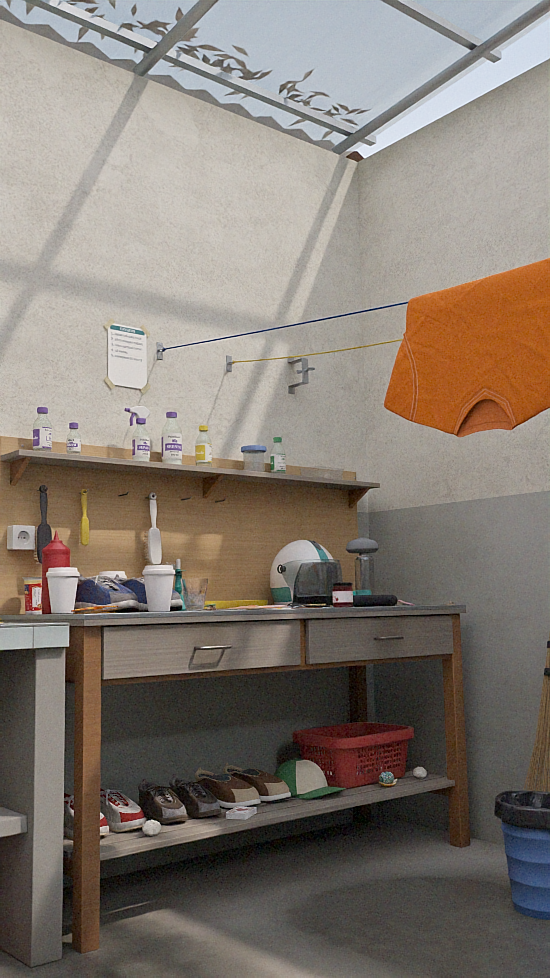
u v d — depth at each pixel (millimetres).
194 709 3223
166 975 2172
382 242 3880
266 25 3377
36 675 2313
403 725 3640
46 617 2548
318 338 3774
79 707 2400
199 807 2748
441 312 2257
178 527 3232
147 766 3086
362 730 3513
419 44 3574
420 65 3687
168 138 3398
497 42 3430
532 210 3313
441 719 3497
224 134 3567
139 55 3501
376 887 2797
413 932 2417
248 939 2389
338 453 3780
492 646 3337
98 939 2349
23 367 2949
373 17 3383
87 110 3194
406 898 2690
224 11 3299
